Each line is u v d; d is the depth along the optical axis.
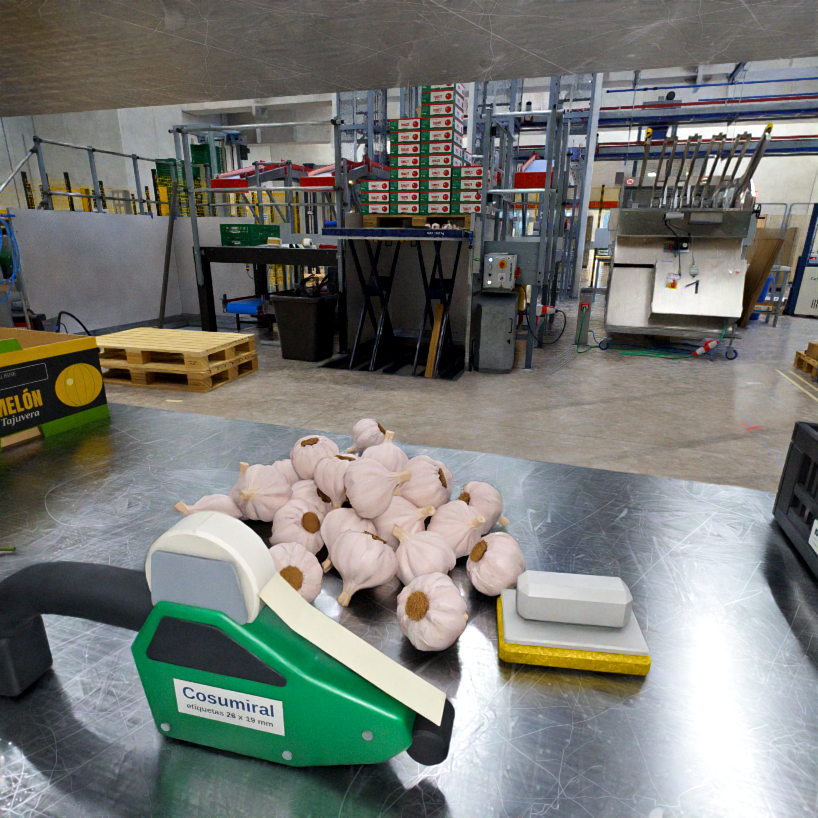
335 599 0.471
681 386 4.491
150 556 0.300
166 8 0.175
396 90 13.928
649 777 0.319
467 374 4.783
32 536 0.561
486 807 0.301
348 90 0.270
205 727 0.325
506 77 0.244
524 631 0.401
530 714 0.360
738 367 5.198
